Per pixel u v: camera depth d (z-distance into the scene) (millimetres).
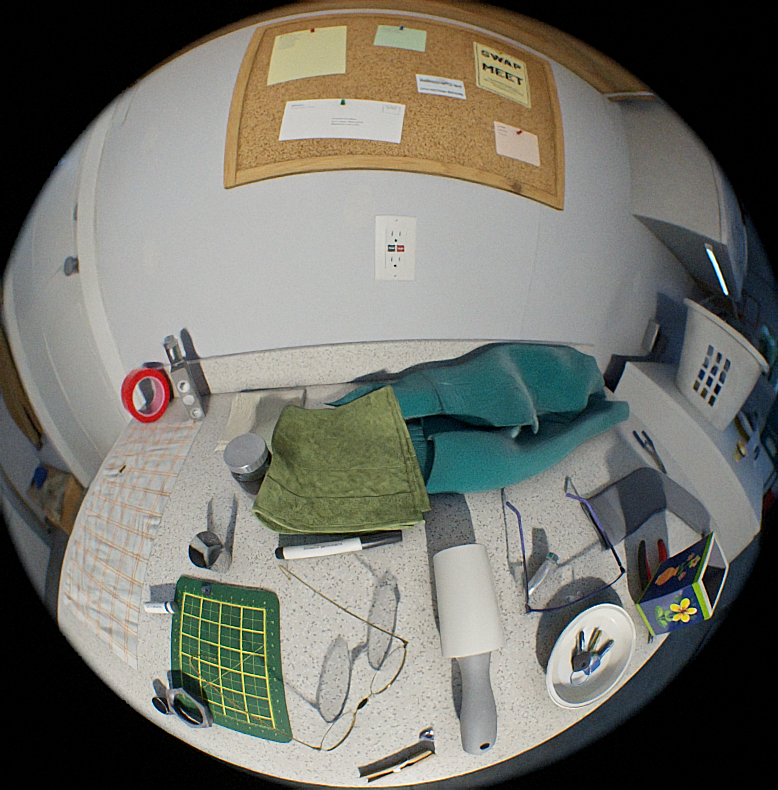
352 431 353
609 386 672
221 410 404
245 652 113
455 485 271
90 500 175
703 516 137
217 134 175
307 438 337
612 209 316
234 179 234
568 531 224
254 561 200
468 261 396
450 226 355
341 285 394
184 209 245
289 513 235
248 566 194
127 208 184
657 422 375
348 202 312
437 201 327
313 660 124
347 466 301
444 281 415
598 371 415
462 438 292
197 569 174
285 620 154
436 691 100
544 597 164
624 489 246
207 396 439
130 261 254
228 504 253
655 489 228
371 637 150
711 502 158
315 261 362
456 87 172
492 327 482
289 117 189
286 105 171
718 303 371
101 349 312
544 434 342
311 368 454
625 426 376
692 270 344
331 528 231
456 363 497
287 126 200
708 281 288
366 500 262
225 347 415
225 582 172
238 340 414
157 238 255
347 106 194
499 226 359
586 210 328
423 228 354
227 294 360
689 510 166
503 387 363
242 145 202
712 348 336
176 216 246
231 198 264
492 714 57
